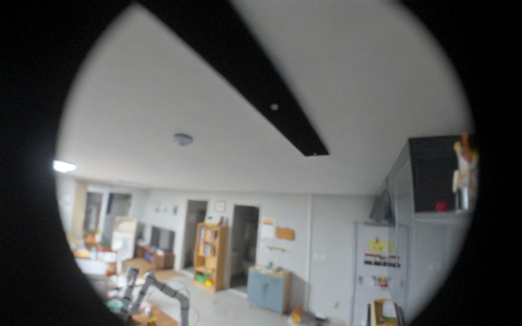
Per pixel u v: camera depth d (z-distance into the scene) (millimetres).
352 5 272
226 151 1193
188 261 5532
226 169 1811
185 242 5249
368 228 2086
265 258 3897
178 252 5140
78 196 4508
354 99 544
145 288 1458
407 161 812
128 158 1627
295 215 3809
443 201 651
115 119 785
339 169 1470
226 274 4243
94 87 530
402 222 926
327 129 767
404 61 372
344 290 3067
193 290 3922
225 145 1073
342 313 2978
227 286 4216
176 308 3073
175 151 1278
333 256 3297
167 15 294
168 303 3197
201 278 4212
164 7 277
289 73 461
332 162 1276
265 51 396
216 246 4535
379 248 1981
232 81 485
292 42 366
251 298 3415
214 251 4530
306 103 590
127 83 521
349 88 496
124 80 505
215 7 284
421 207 688
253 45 365
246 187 3467
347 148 975
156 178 3110
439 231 431
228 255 4335
